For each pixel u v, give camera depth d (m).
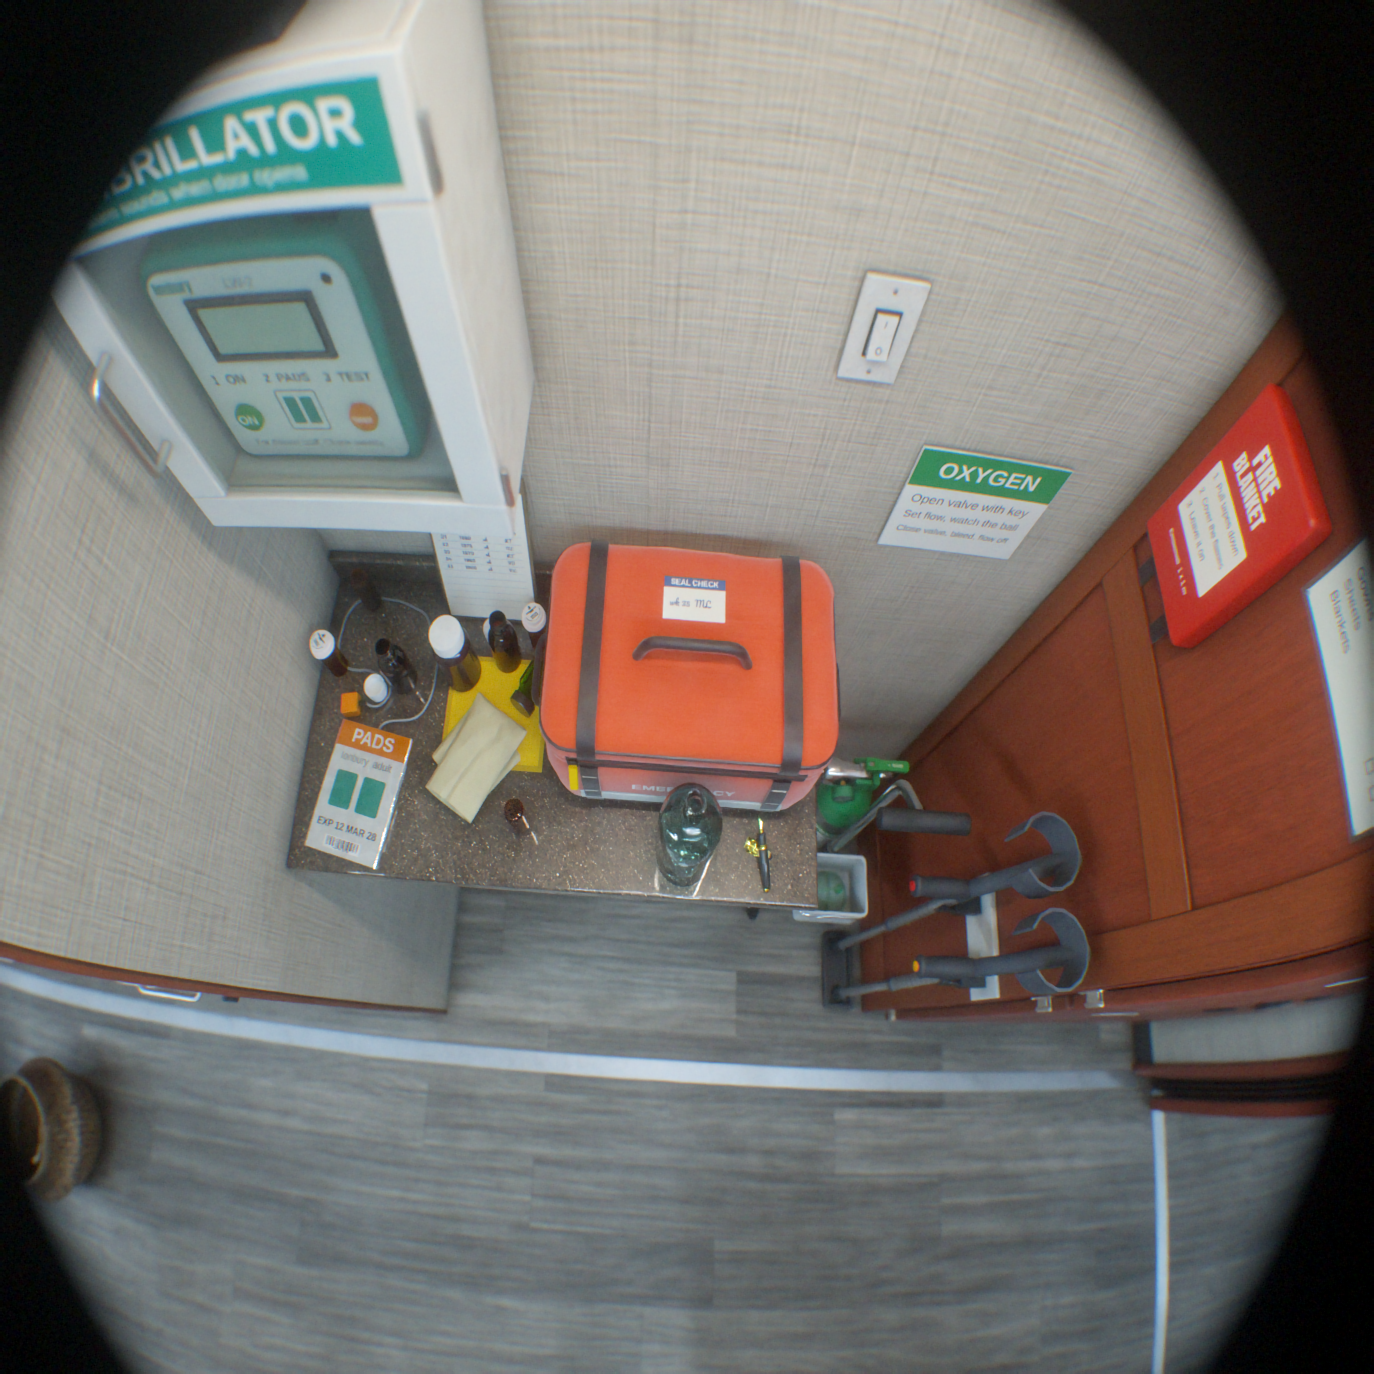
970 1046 1.878
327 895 1.109
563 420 0.804
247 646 0.842
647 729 0.808
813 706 0.824
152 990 1.065
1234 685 0.658
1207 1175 1.788
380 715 1.032
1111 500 0.842
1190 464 0.718
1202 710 0.708
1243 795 0.641
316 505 0.649
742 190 0.554
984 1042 1.882
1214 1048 1.563
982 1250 1.730
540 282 0.643
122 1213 1.634
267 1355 1.574
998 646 1.198
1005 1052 1.876
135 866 0.645
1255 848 0.620
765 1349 1.650
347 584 1.090
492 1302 1.653
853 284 0.625
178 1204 1.659
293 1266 1.643
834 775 1.282
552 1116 1.786
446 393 0.524
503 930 1.911
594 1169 1.755
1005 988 1.117
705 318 0.672
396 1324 1.623
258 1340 1.582
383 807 0.981
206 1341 1.566
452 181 0.419
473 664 1.001
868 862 1.886
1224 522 0.633
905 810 0.994
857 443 0.807
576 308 0.668
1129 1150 1.808
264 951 0.912
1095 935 0.884
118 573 0.598
